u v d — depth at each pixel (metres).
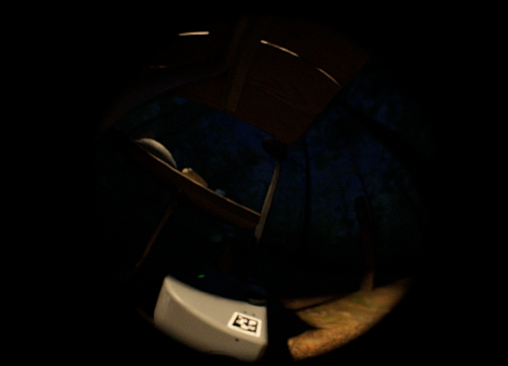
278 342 0.097
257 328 0.082
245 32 0.085
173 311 0.064
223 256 0.571
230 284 0.259
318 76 0.166
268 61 0.166
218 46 0.127
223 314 0.100
